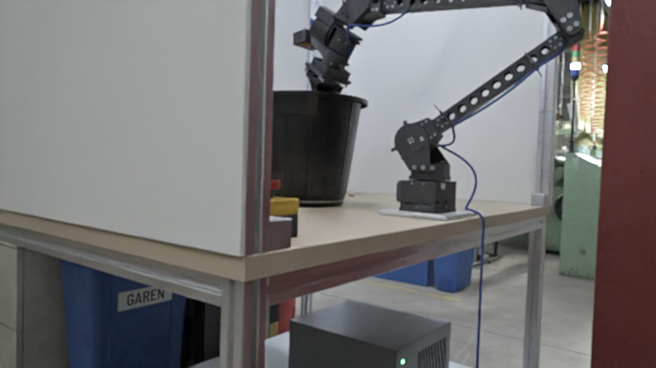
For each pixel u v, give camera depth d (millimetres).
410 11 1098
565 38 957
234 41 542
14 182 905
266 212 570
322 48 1199
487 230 1154
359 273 744
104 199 713
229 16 546
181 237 604
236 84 541
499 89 1009
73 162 768
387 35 1901
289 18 1996
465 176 1719
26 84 868
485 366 2312
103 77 710
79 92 754
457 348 2533
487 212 1214
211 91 566
